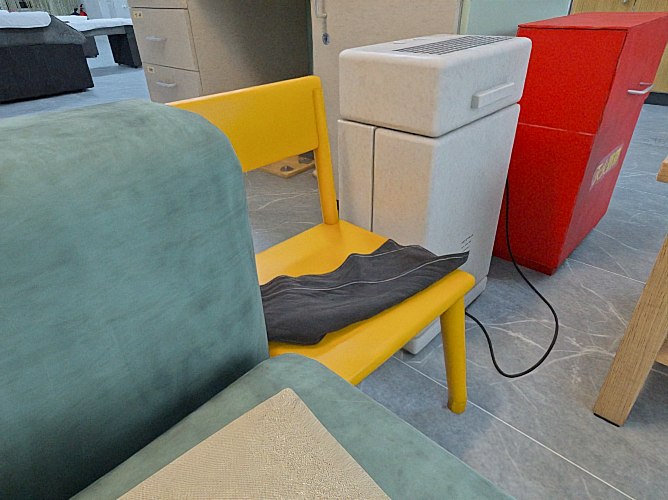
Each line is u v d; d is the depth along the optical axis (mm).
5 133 226
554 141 954
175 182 256
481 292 1027
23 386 228
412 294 569
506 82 733
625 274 1092
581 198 1001
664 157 1786
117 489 233
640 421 731
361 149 740
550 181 993
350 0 1043
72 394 249
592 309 980
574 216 1012
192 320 296
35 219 210
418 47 682
